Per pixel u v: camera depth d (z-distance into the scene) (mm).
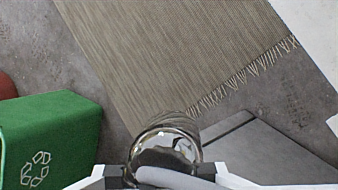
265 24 1403
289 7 499
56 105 1764
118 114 1824
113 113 1839
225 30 1483
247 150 1258
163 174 170
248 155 1236
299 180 1218
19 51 2096
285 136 1420
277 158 1280
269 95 1445
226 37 1486
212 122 1583
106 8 1744
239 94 1504
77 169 1859
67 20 1870
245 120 1417
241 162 1191
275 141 1366
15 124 1540
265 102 1457
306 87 1373
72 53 1905
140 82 1723
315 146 1392
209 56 1534
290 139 1415
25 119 1592
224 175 210
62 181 1801
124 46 1734
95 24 1791
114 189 214
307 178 1243
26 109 1670
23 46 2073
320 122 1369
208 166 221
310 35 492
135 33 1693
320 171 1304
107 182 213
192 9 1537
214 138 1255
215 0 1482
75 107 1787
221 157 1177
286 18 506
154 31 1642
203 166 221
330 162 1375
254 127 1397
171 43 1610
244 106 1502
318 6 482
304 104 1387
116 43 1753
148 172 177
